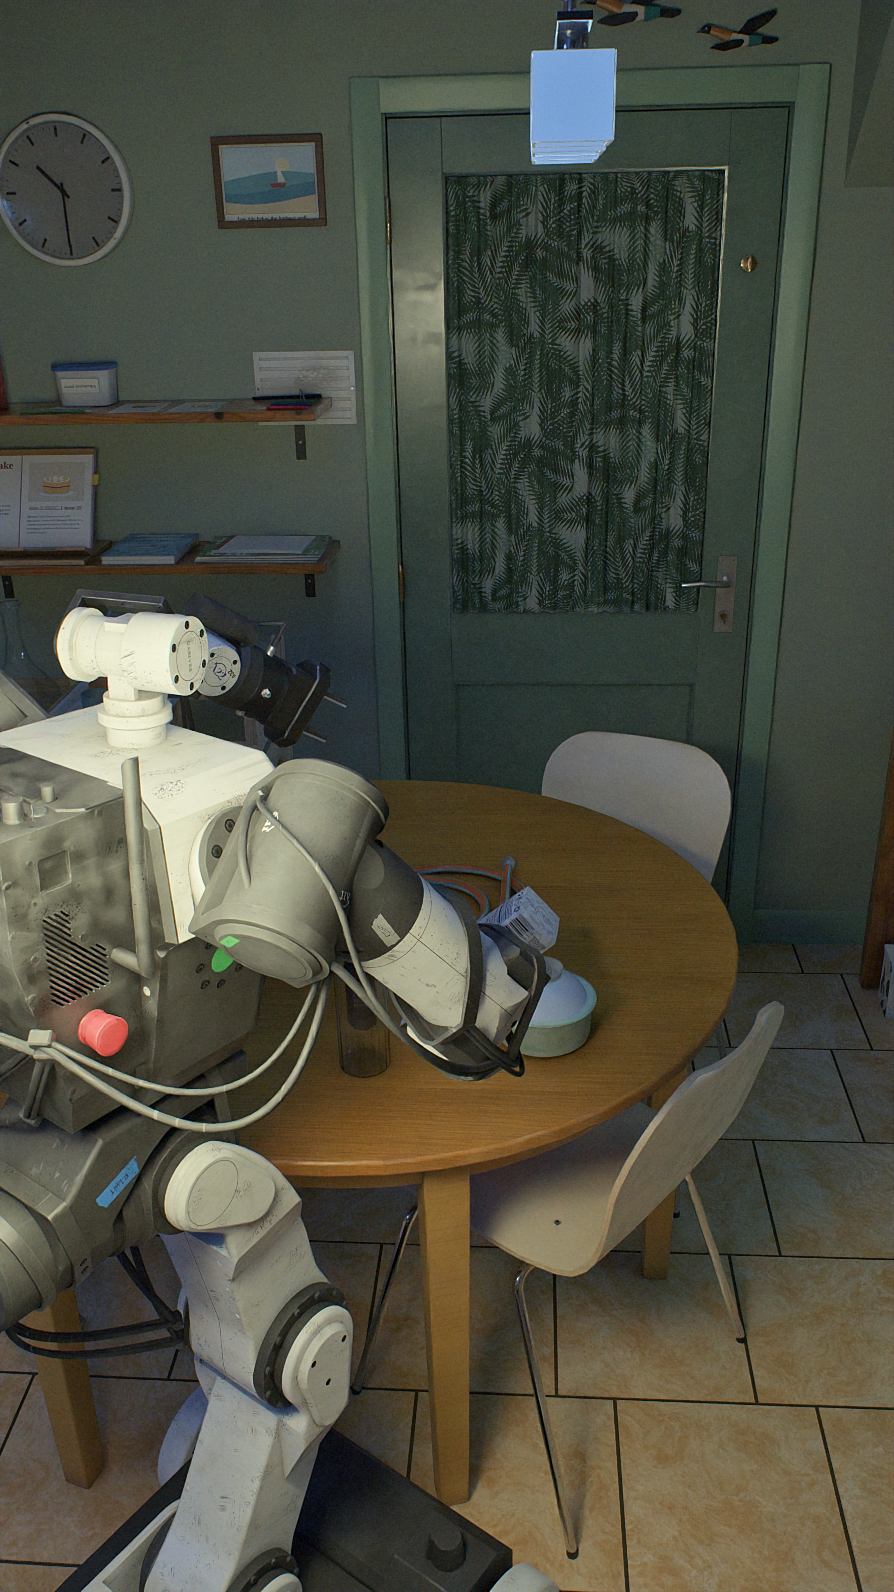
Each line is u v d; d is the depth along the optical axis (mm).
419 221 2666
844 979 3167
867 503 2848
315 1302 1395
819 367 2733
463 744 3177
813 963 3238
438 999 1022
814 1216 2406
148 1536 1485
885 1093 2744
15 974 905
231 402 2765
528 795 2459
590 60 984
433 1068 1658
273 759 2873
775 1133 2631
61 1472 1934
